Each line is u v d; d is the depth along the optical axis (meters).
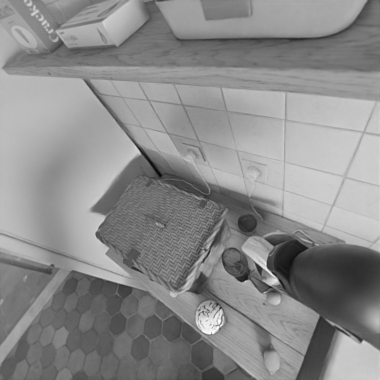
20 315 1.995
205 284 0.828
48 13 0.419
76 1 0.512
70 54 0.390
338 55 0.152
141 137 1.011
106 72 0.302
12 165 0.696
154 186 0.897
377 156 0.420
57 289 2.015
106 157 0.964
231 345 0.702
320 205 0.672
